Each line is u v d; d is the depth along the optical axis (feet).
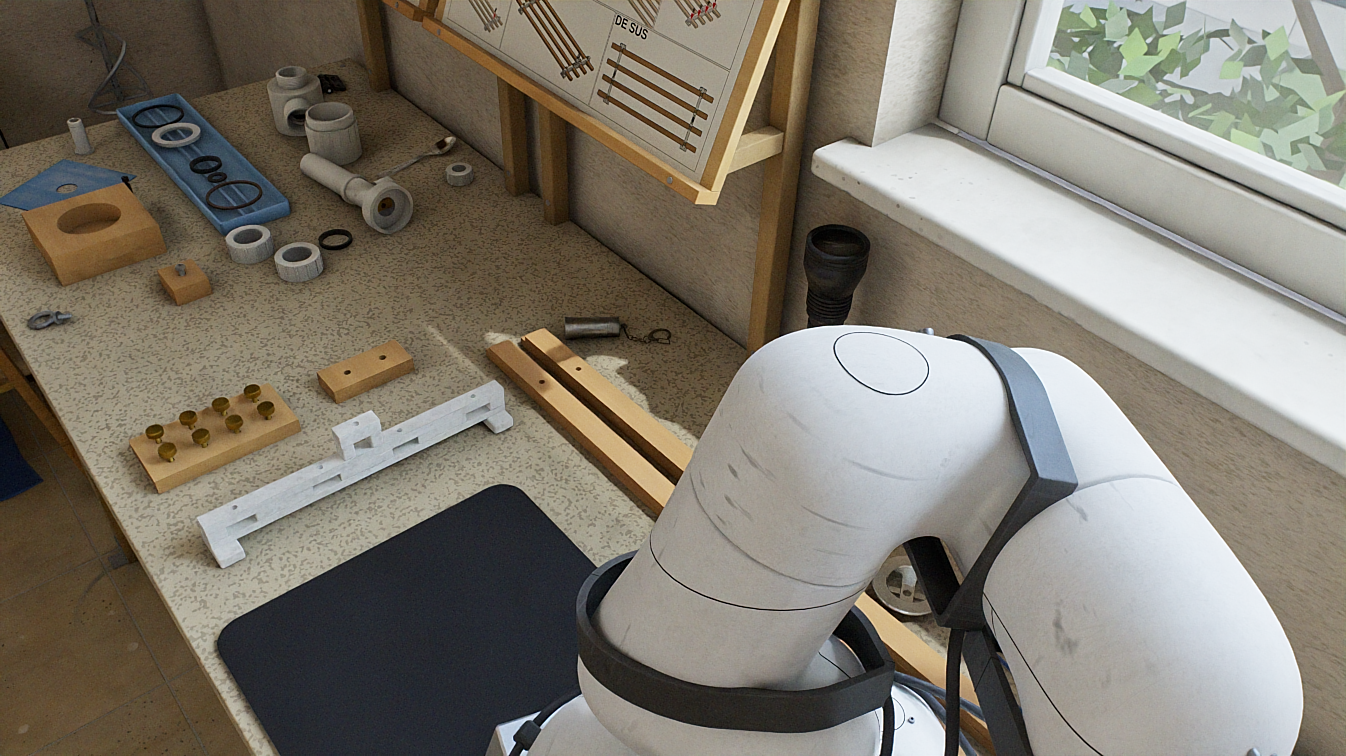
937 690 1.674
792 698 1.259
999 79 2.936
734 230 3.680
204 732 5.442
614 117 3.139
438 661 2.801
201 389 3.598
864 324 3.353
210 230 4.329
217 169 4.622
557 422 3.532
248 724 2.659
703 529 1.199
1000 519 1.166
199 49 7.476
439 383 3.661
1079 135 2.810
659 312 4.009
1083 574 1.068
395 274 4.138
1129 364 2.645
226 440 3.342
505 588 2.989
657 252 4.117
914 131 3.108
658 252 4.111
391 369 3.638
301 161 4.614
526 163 4.540
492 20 3.507
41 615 5.949
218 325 3.863
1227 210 2.579
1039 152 2.927
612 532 3.177
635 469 3.287
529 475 3.344
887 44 2.830
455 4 3.643
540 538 3.132
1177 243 2.695
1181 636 0.997
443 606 2.936
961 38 2.974
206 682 5.663
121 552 6.234
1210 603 1.014
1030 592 1.106
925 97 3.065
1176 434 2.620
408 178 4.690
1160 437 2.660
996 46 2.897
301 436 3.442
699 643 1.246
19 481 6.704
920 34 2.890
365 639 2.845
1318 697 2.606
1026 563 1.121
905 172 2.923
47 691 5.588
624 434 3.499
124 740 5.393
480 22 3.553
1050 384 1.227
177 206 4.457
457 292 4.063
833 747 1.305
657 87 3.005
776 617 1.201
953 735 1.208
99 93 6.830
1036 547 1.117
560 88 3.298
